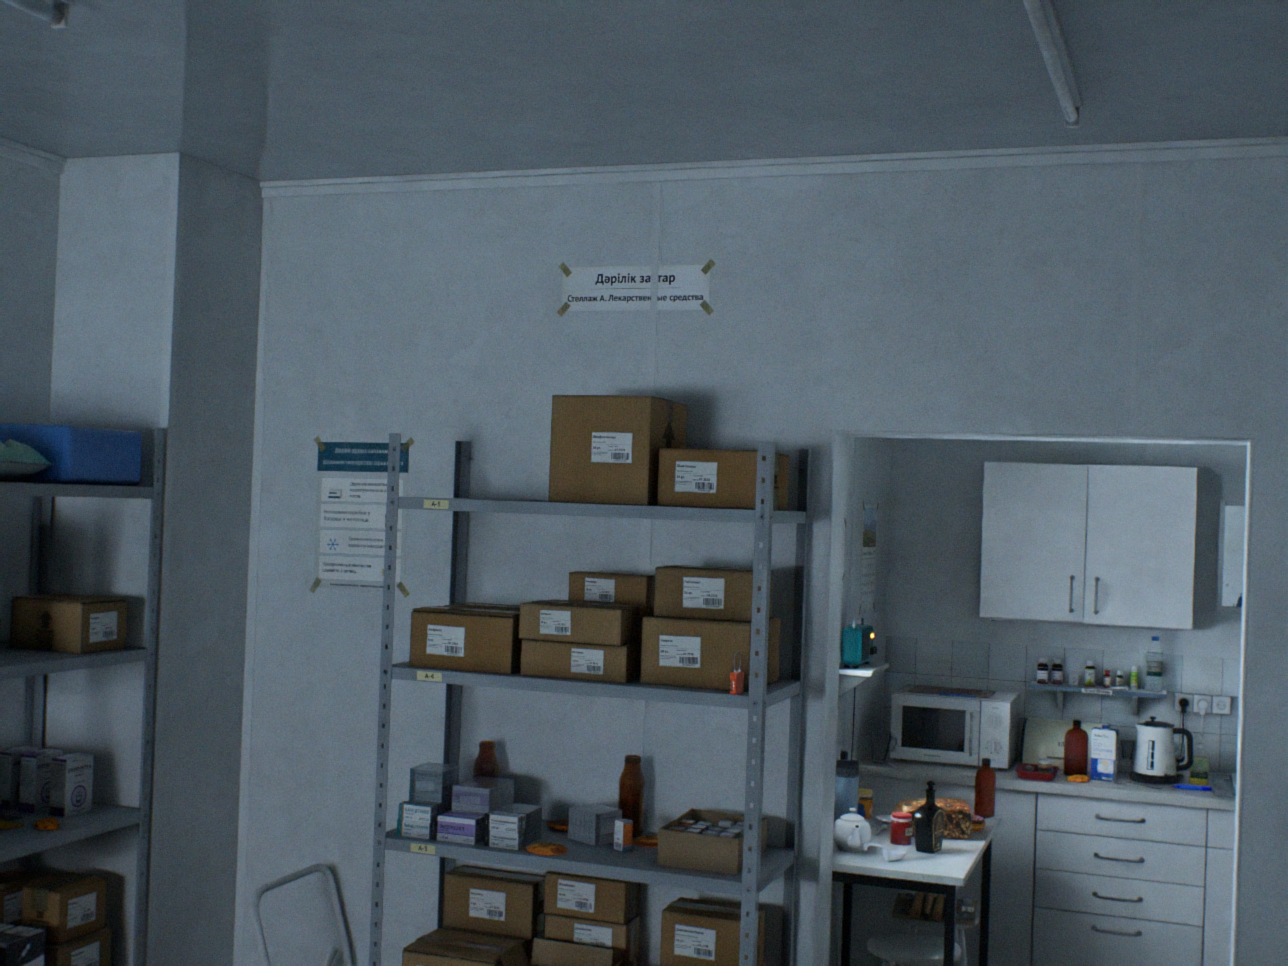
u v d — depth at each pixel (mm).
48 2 2741
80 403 4121
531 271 4106
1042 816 5580
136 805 4023
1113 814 5495
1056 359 3625
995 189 3685
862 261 3793
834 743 3903
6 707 4035
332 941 4263
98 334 4106
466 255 4175
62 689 4117
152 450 4035
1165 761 5605
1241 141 3474
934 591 6307
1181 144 3519
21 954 3594
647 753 3955
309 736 4306
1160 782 5586
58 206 4165
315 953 4281
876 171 3776
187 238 4075
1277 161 3467
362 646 4254
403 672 3754
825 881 3851
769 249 3877
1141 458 6038
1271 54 2849
